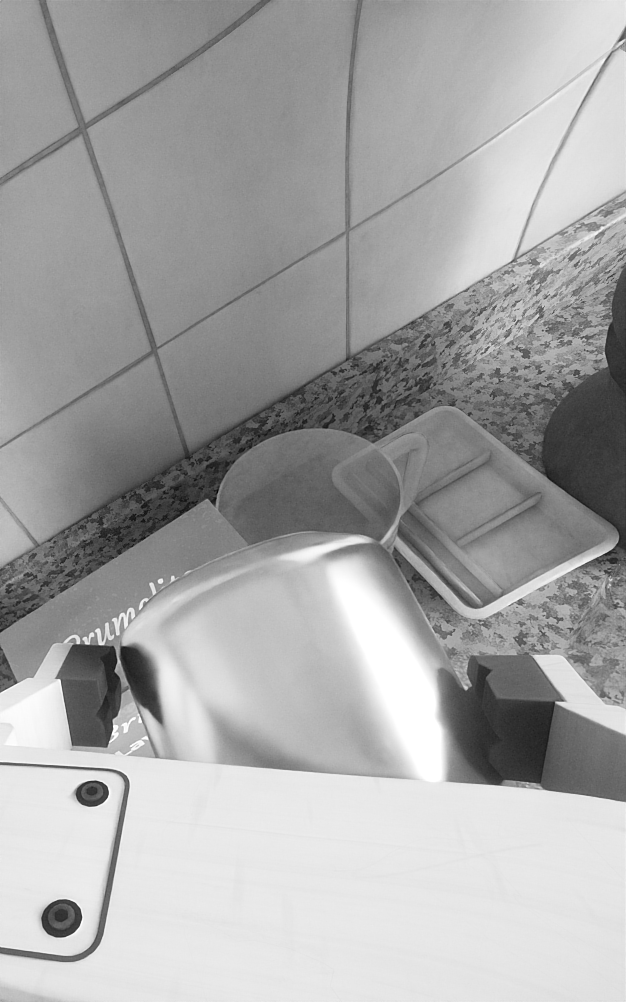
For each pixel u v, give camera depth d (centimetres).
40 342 39.6
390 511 49.8
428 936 6.2
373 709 10.8
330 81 34.1
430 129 38.6
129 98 31.2
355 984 5.9
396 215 42.4
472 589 45.8
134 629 13.4
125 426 47.7
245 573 11.9
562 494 45.1
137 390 45.5
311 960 6.2
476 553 46.9
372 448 52.8
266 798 8.2
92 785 8.8
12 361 39.8
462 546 47.5
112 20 28.4
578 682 10.5
